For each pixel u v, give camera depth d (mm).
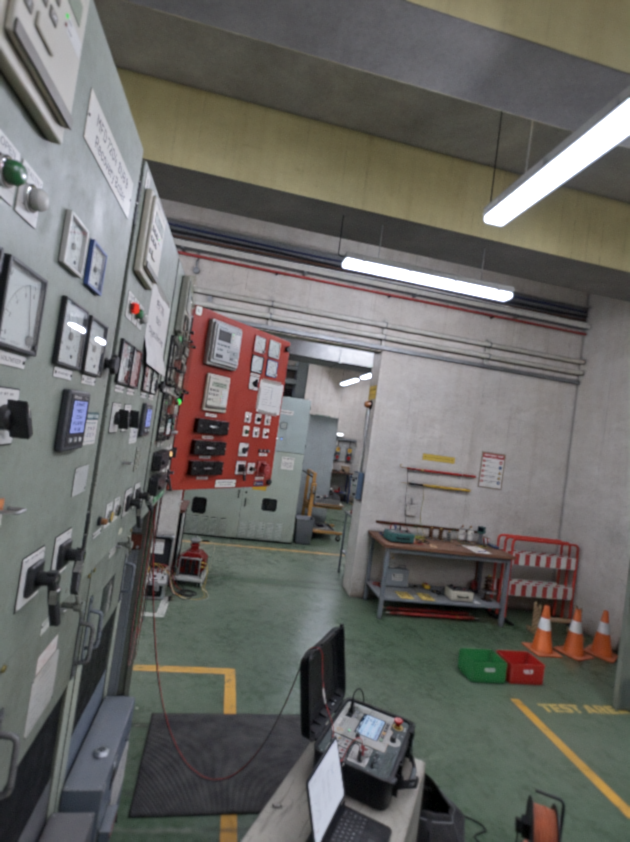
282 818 1661
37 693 1136
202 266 5072
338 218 3730
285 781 1836
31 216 511
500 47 1964
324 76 3031
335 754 1749
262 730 2795
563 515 5843
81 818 1411
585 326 5809
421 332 5433
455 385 5617
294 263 5144
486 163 3700
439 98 3082
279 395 2754
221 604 4610
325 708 2121
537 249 3808
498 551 5225
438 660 4056
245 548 6757
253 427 2588
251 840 1557
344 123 3461
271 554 6634
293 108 3376
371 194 3547
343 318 5264
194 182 3475
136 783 2272
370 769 1806
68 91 508
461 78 2156
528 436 5795
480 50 1992
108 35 2942
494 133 3342
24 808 1198
